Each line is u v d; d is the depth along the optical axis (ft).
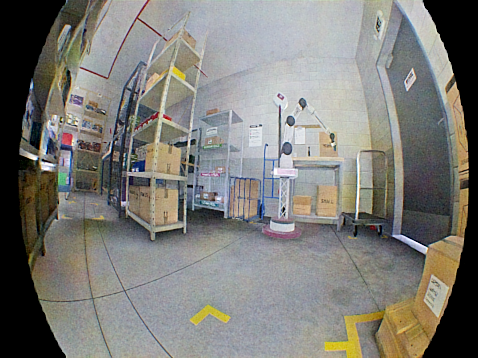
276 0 5.150
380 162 5.423
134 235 3.600
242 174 10.722
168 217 4.465
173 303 1.651
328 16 5.031
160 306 1.495
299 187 8.813
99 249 2.011
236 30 7.483
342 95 7.608
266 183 9.846
